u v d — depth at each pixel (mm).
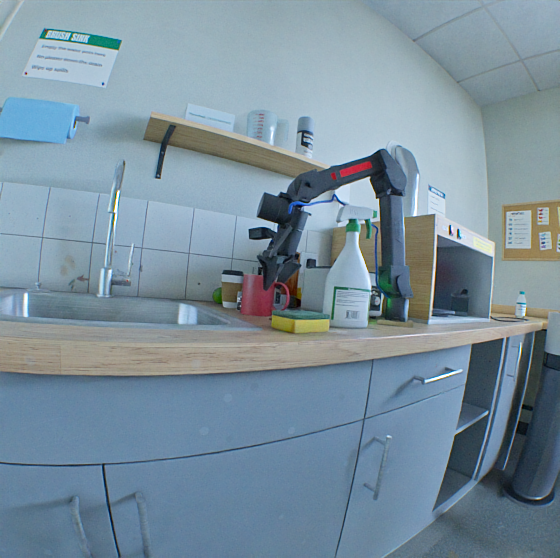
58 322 347
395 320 765
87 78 733
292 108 1137
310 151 1051
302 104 1162
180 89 900
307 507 523
